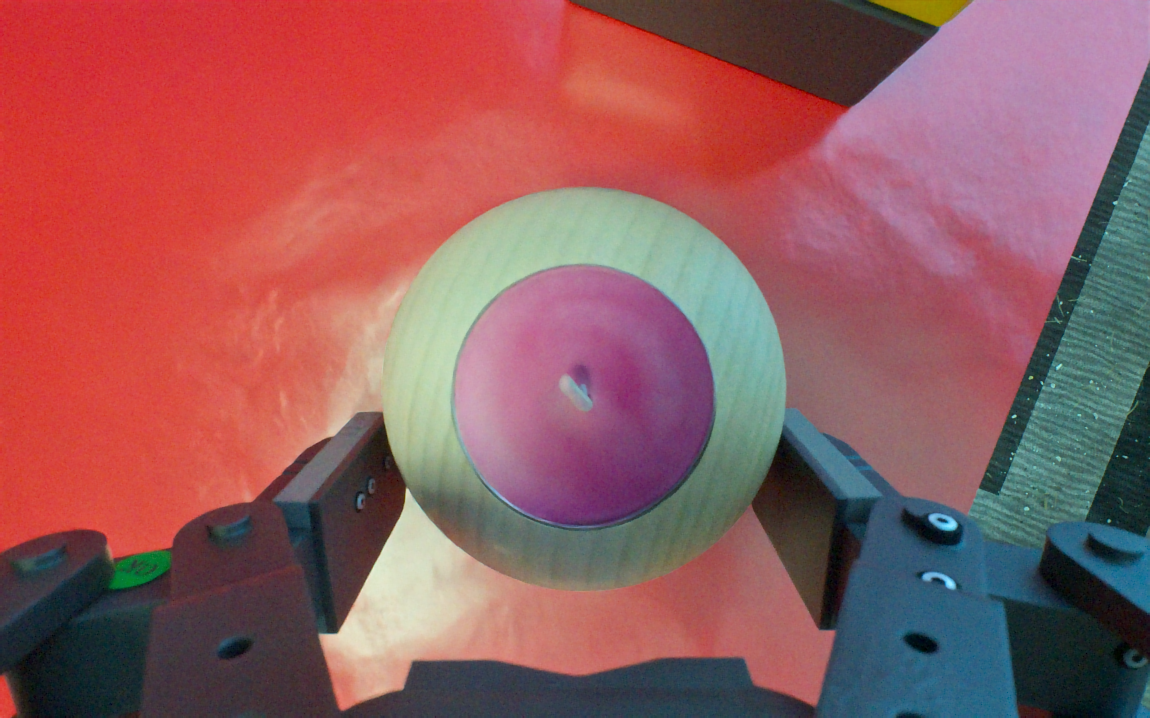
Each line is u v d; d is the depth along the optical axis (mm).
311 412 131
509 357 88
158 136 130
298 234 130
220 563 66
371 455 101
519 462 88
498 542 91
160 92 130
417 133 130
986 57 128
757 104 129
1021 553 75
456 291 90
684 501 88
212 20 130
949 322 129
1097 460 854
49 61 130
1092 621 64
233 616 50
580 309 87
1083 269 850
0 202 131
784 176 129
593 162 129
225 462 131
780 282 129
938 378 129
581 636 131
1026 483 856
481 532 91
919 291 129
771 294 129
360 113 130
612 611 131
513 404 88
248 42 130
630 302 87
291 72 130
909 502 74
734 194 129
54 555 66
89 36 130
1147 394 852
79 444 132
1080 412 853
